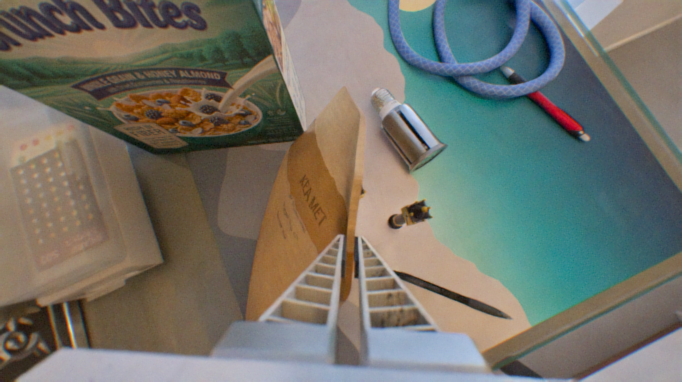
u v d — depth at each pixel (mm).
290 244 222
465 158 337
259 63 195
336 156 200
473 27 372
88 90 207
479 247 316
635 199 321
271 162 343
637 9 1060
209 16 153
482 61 331
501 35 368
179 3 144
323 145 228
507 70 347
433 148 288
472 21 373
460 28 372
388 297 88
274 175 339
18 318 259
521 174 331
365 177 336
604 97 347
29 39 157
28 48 163
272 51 185
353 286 311
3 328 248
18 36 154
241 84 218
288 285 210
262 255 253
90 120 250
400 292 89
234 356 57
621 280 305
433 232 321
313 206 211
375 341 61
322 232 195
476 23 373
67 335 295
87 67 183
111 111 239
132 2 141
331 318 73
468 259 314
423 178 333
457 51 365
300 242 213
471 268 312
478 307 294
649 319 1189
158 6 144
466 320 301
